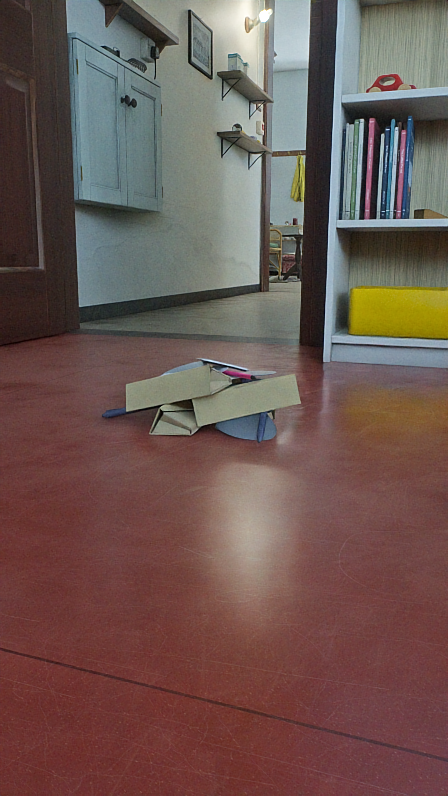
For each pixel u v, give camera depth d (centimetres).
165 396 97.6
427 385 135.6
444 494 73.0
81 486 74.8
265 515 66.7
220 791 32.2
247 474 79.3
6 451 88.0
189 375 95.8
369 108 156.9
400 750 35.0
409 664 42.4
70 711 37.8
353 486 75.4
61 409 112.3
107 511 67.5
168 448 89.8
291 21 701.7
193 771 33.5
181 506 69.0
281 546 59.6
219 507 68.8
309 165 184.3
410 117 150.2
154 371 150.0
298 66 866.7
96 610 48.6
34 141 196.4
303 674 41.3
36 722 36.9
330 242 158.4
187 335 218.8
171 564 56.0
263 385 96.9
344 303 181.0
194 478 77.7
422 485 75.9
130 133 259.9
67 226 225.1
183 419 96.7
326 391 128.9
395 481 77.2
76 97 223.3
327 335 163.4
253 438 94.3
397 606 49.5
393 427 101.8
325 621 47.4
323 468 81.8
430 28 166.0
